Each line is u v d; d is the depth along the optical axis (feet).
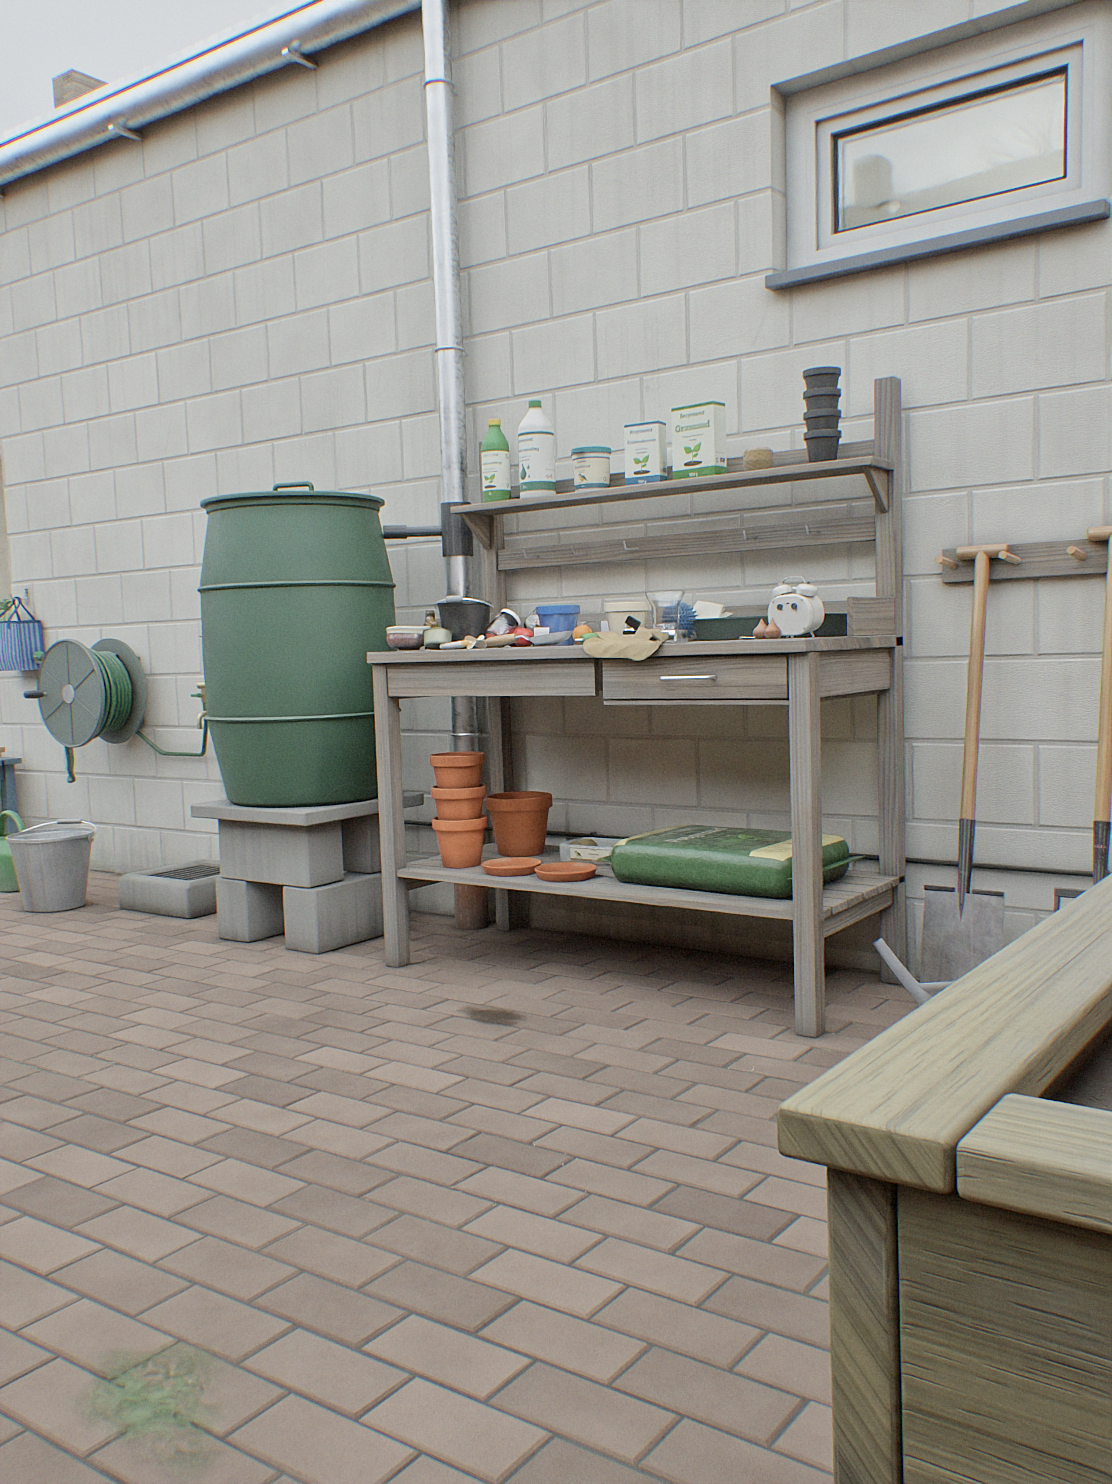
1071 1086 2.262
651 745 11.772
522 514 12.424
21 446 17.286
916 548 10.152
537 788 12.600
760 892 9.460
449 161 12.218
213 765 15.504
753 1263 5.799
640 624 10.799
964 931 9.462
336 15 12.781
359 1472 4.432
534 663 10.161
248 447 14.651
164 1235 6.288
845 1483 1.679
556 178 11.865
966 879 9.494
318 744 11.850
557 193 11.872
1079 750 9.556
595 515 11.923
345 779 12.061
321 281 13.746
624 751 11.954
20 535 17.485
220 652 11.916
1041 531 9.584
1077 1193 1.431
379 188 13.149
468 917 12.743
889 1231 1.615
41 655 17.102
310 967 11.471
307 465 14.113
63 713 15.804
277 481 14.417
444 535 12.511
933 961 9.589
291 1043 9.262
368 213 13.267
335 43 13.123
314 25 12.966
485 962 11.435
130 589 16.166
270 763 11.872
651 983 10.545
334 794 12.039
